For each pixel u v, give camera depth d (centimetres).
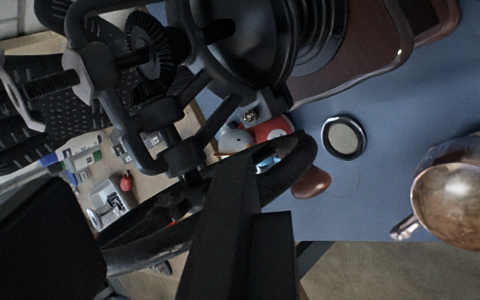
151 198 21.7
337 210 43.8
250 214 6.0
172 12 18.2
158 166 15.9
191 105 63.7
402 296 168.4
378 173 36.9
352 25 21.3
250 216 5.9
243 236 5.0
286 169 12.6
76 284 7.6
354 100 35.1
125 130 15.4
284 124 41.1
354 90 34.6
